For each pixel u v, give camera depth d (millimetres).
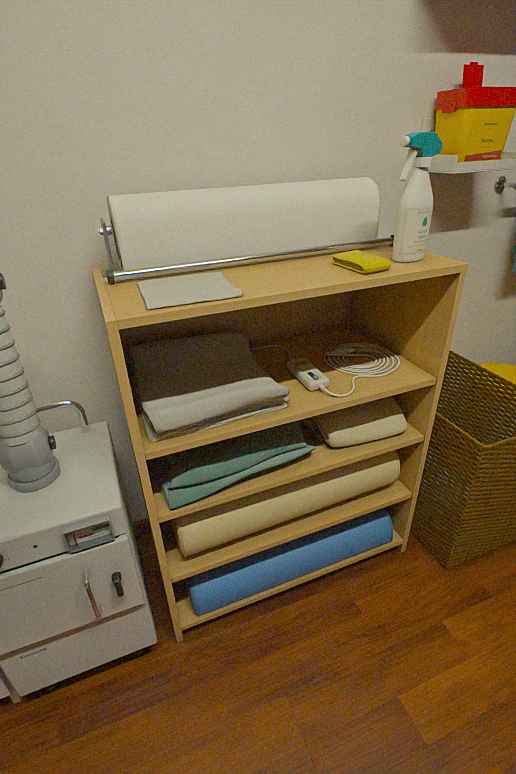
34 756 877
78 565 782
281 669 1006
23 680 889
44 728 919
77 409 947
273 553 1122
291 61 907
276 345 1145
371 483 1095
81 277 950
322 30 902
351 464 1073
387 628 1081
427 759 852
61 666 912
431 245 1269
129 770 853
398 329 1065
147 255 826
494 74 1092
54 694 975
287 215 895
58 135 818
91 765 861
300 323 1201
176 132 889
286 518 1033
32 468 793
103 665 1026
